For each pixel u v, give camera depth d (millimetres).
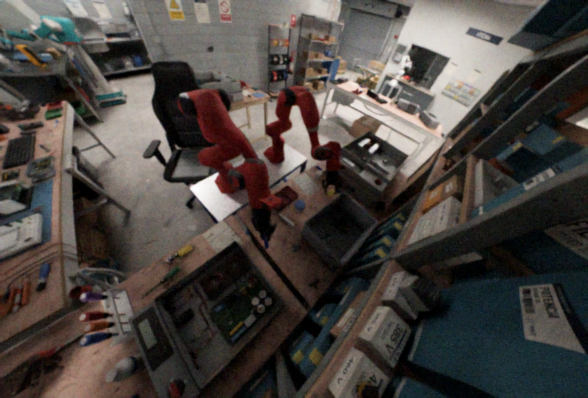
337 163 932
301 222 1009
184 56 2292
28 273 538
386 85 4690
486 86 3213
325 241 941
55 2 2459
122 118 2563
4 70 1485
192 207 1740
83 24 2788
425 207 644
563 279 178
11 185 685
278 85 3962
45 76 2385
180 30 2037
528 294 202
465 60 3262
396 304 369
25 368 385
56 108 1222
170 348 463
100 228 1416
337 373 300
